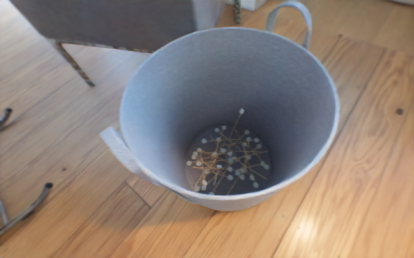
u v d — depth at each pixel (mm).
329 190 643
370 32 1013
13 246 662
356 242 564
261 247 583
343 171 669
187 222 641
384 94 810
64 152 837
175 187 292
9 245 665
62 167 800
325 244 569
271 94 582
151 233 635
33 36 1372
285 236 590
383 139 712
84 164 795
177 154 690
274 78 534
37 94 1050
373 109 780
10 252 653
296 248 572
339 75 889
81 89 1032
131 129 395
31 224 693
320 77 391
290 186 663
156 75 494
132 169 263
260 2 1225
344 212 606
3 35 1427
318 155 294
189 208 662
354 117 771
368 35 1003
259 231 605
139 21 562
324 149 297
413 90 805
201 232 621
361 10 1116
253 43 497
